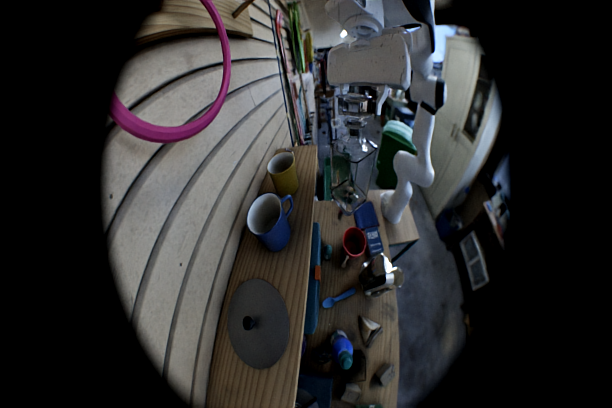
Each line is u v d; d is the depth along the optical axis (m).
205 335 0.107
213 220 0.196
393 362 0.163
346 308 0.357
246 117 0.310
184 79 0.105
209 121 0.126
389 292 0.339
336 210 0.647
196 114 0.143
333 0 0.096
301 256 0.229
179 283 0.093
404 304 0.714
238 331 0.136
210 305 0.145
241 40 0.227
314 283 0.326
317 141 2.872
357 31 0.149
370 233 0.485
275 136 0.525
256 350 0.118
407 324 0.578
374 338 0.242
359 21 0.118
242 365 0.099
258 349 0.119
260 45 0.328
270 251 0.245
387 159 1.395
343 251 0.485
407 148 1.048
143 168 0.056
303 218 0.284
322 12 1.694
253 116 0.344
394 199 0.584
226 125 0.228
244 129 0.302
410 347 0.420
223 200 0.229
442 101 0.204
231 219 0.246
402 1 0.065
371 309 0.325
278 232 0.210
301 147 0.485
